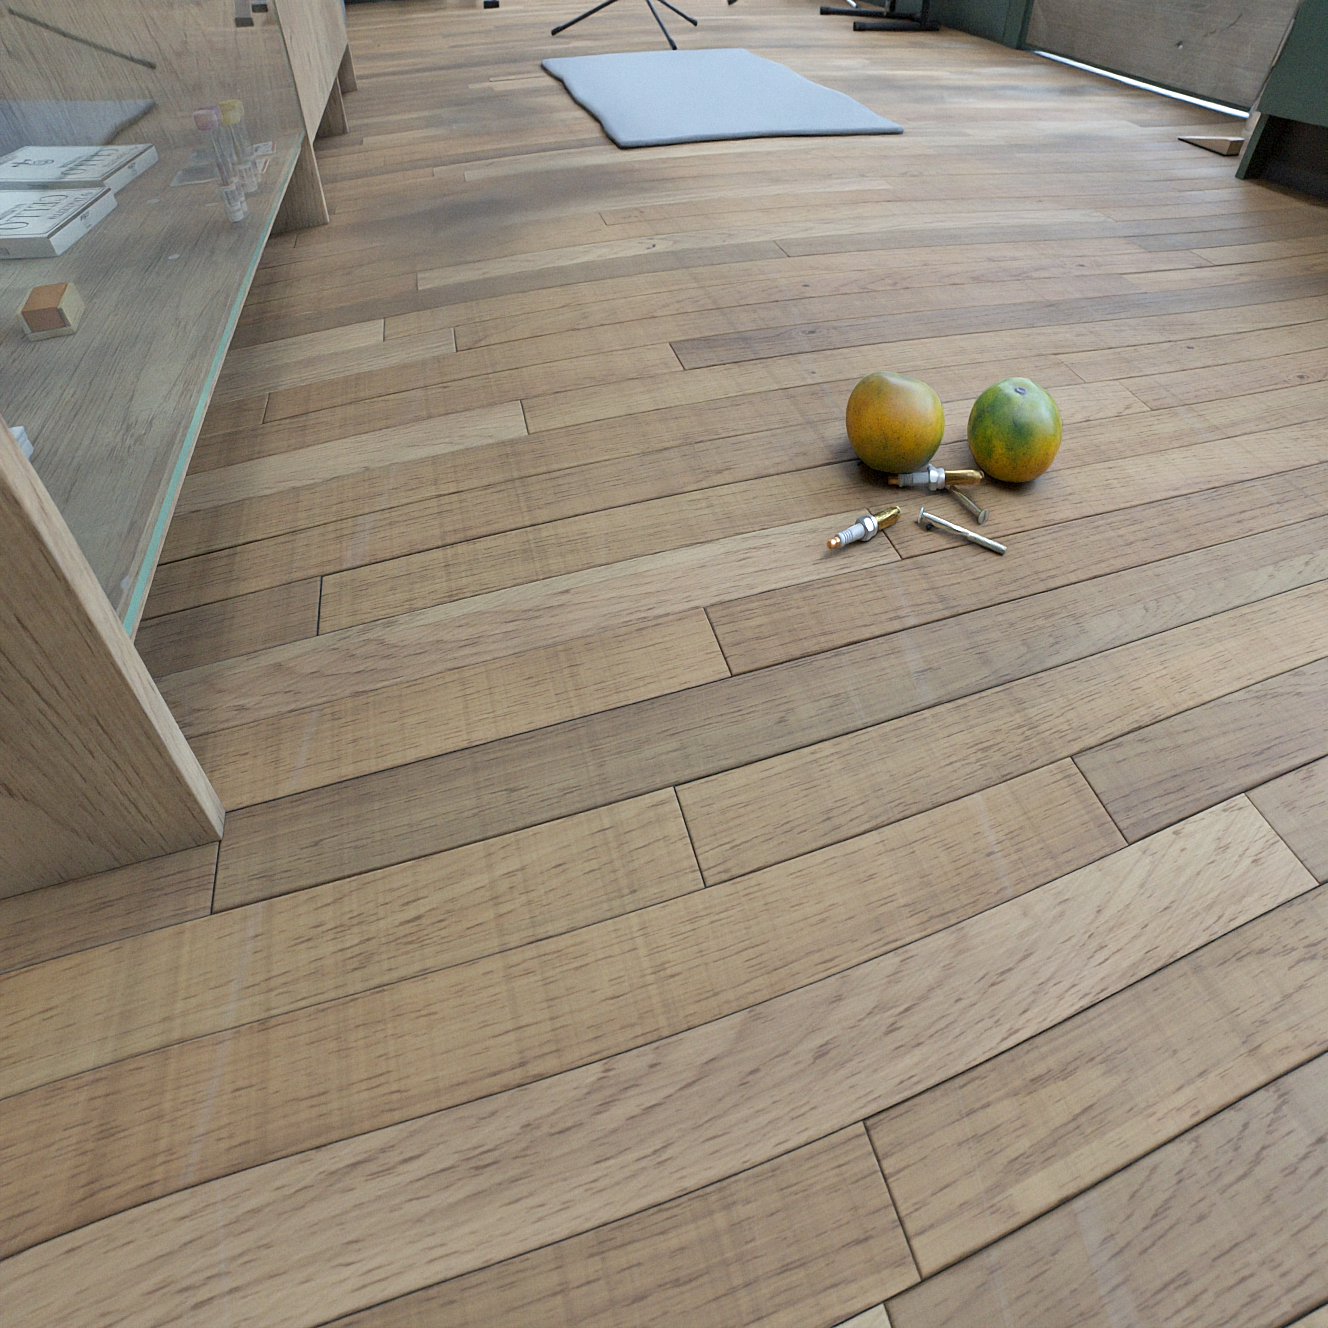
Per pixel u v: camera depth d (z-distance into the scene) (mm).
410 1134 300
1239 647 490
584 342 759
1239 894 370
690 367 724
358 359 746
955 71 1934
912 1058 323
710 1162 297
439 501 584
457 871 381
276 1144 295
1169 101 1795
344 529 562
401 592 517
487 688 460
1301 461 652
